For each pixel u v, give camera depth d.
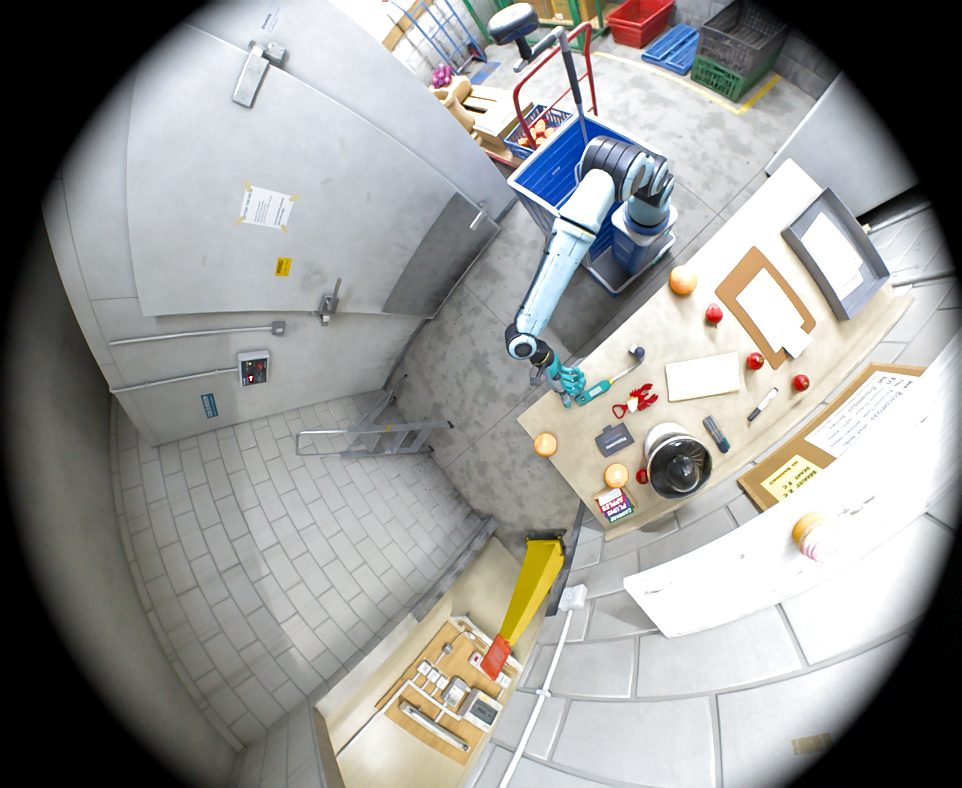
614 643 0.334
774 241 0.293
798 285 0.286
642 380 0.617
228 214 0.408
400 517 1.782
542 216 0.969
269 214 0.530
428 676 0.953
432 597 1.306
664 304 0.533
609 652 0.319
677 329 0.531
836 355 0.249
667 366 0.562
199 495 0.806
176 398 0.698
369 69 0.308
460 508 2.244
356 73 0.302
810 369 0.312
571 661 0.354
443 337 2.031
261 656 0.535
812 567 0.114
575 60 0.719
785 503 0.154
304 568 1.052
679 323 0.523
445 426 2.128
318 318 1.160
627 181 0.249
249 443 1.251
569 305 1.462
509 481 2.020
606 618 0.418
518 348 0.526
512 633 1.082
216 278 0.534
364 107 0.435
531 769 0.132
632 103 0.736
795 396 0.354
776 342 0.365
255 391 1.208
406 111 0.532
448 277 1.673
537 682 0.340
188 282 0.441
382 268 1.201
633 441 0.651
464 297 1.840
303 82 0.226
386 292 1.389
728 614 0.192
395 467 2.080
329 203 0.676
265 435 1.381
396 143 0.610
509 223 1.500
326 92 0.313
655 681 0.195
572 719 0.208
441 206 1.066
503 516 2.147
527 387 1.752
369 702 0.671
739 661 0.124
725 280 0.415
